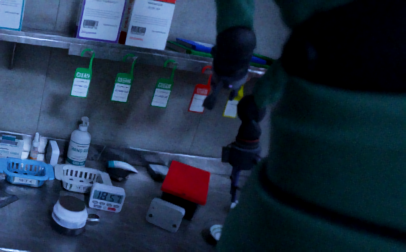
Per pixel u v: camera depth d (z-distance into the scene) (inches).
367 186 12.67
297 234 13.94
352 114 12.34
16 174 41.97
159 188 46.39
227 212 41.84
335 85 12.54
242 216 17.77
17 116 50.86
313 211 13.74
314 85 12.87
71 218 34.73
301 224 13.71
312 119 13.13
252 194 16.54
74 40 37.42
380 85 12.05
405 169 12.12
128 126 50.64
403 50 11.50
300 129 13.38
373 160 12.28
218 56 25.81
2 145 47.67
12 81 49.05
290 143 13.84
